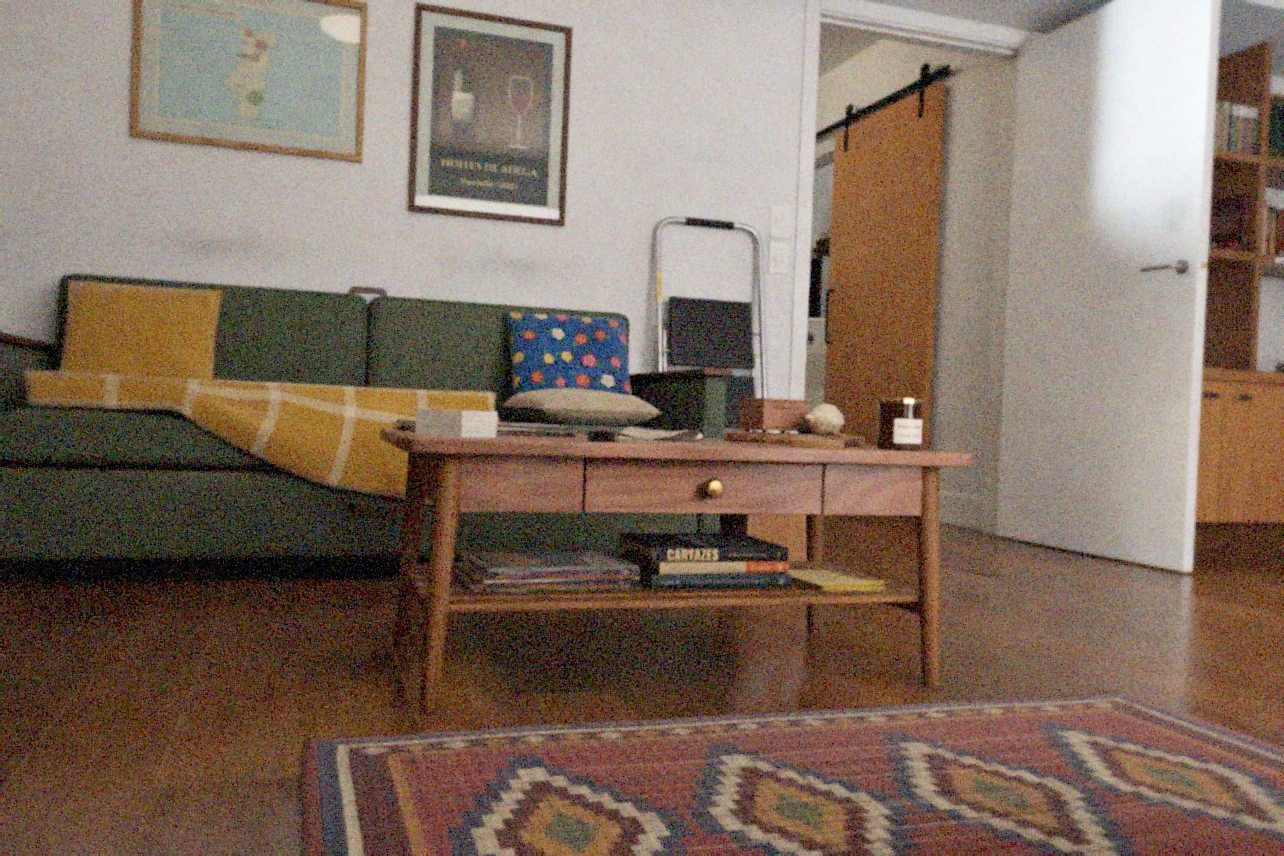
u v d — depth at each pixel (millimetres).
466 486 1573
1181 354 3487
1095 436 3849
